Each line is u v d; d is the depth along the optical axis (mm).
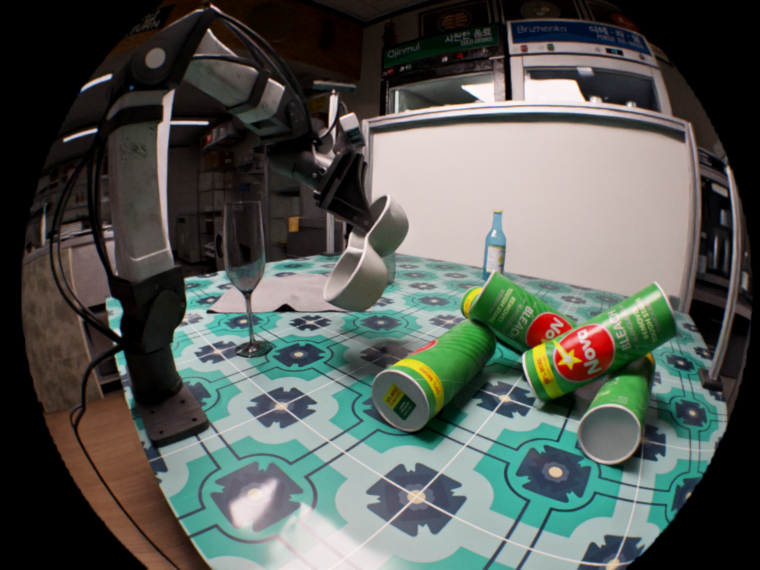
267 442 272
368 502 214
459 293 788
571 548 148
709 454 158
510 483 227
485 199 1060
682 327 547
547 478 226
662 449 219
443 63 1209
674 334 237
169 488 189
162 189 1429
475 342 372
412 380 281
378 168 1329
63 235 1106
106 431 1076
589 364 286
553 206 913
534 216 961
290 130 429
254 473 231
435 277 946
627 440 211
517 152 947
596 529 158
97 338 1476
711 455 151
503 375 407
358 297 381
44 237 978
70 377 1119
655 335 244
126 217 239
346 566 155
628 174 729
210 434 269
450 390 309
